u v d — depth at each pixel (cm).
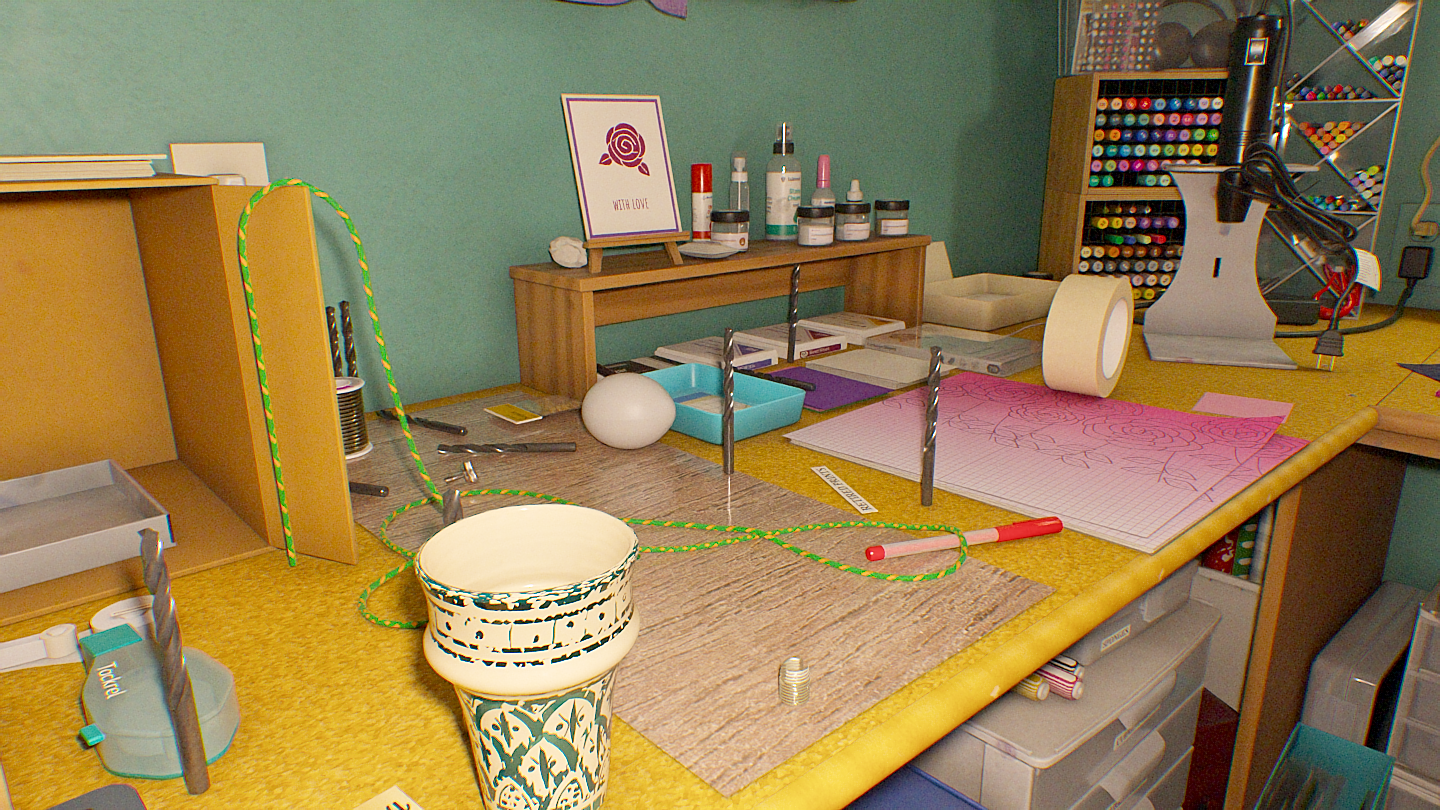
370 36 81.8
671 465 73.2
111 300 69.3
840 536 60.0
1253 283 113.2
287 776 38.0
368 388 88.4
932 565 55.9
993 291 143.6
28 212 64.9
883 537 59.8
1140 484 67.6
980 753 80.4
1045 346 87.3
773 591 52.9
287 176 79.6
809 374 98.5
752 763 38.4
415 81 85.2
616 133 90.4
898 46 128.9
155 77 71.8
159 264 65.8
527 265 94.5
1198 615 97.0
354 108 82.1
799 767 38.3
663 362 99.0
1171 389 94.2
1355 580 132.5
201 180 51.7
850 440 77.8
